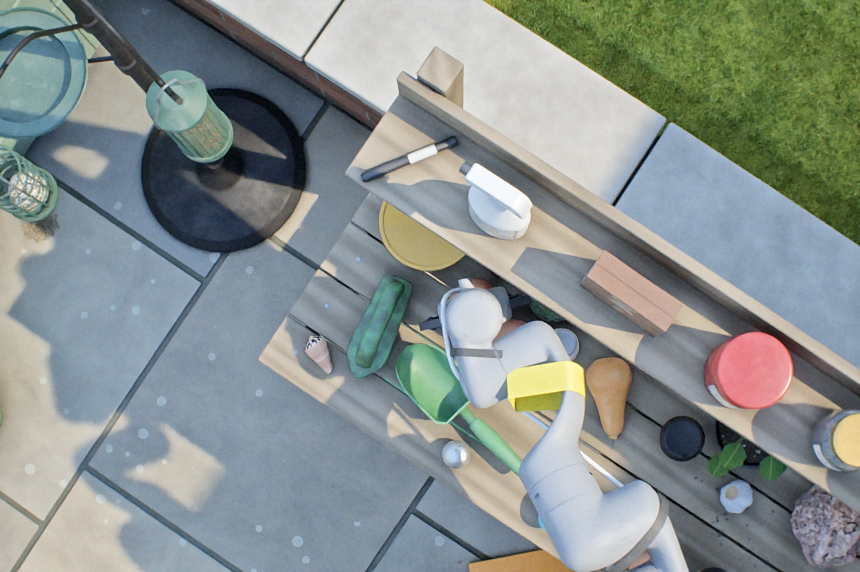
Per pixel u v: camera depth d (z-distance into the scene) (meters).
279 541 3.270
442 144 2.160
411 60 2.879
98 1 3.381
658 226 2.842
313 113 3.348
